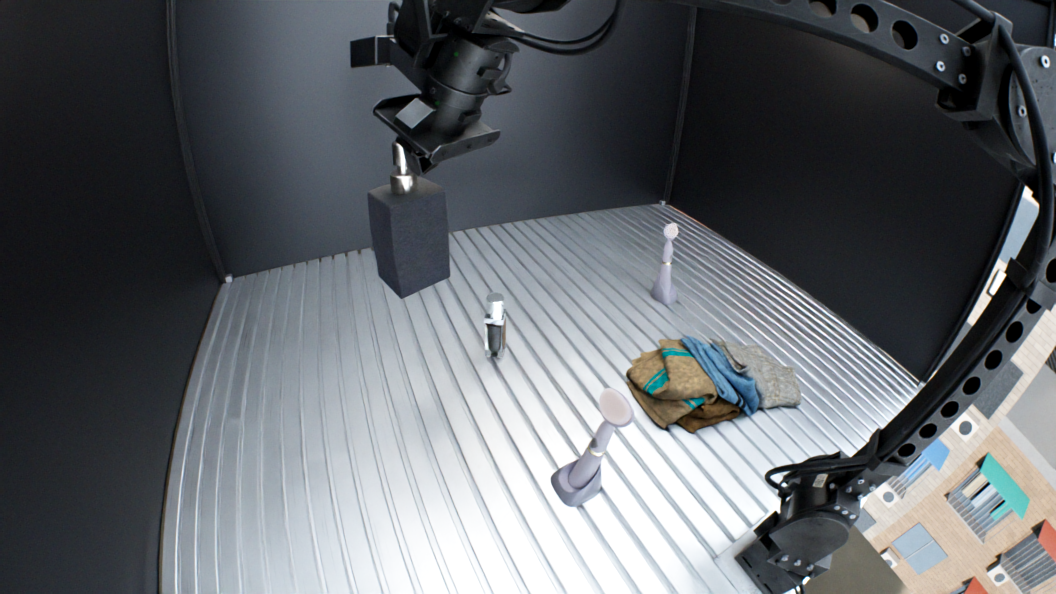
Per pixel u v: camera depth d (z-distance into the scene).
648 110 1.170
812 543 0.244
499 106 0.969
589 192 1.256
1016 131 0.060
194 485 0.388
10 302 0.133
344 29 0.687
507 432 0.565
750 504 0.434
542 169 1.135
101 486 0.221
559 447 0.537
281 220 0.867
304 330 0.720
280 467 0.459
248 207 0.803
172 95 0.543
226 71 0.602
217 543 0.330
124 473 0.278
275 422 0.522
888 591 0.626
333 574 0.341
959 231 0.457
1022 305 0.087
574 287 0.898
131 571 0.201
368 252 1.004
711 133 1.134
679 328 0.781
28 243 0.165
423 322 0.767
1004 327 0.101
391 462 0.496
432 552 0.389
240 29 0.565
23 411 0.128
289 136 0.768
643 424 0.572
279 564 0.333
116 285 0.363
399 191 0.408
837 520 0.220
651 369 0.629
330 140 0.824
